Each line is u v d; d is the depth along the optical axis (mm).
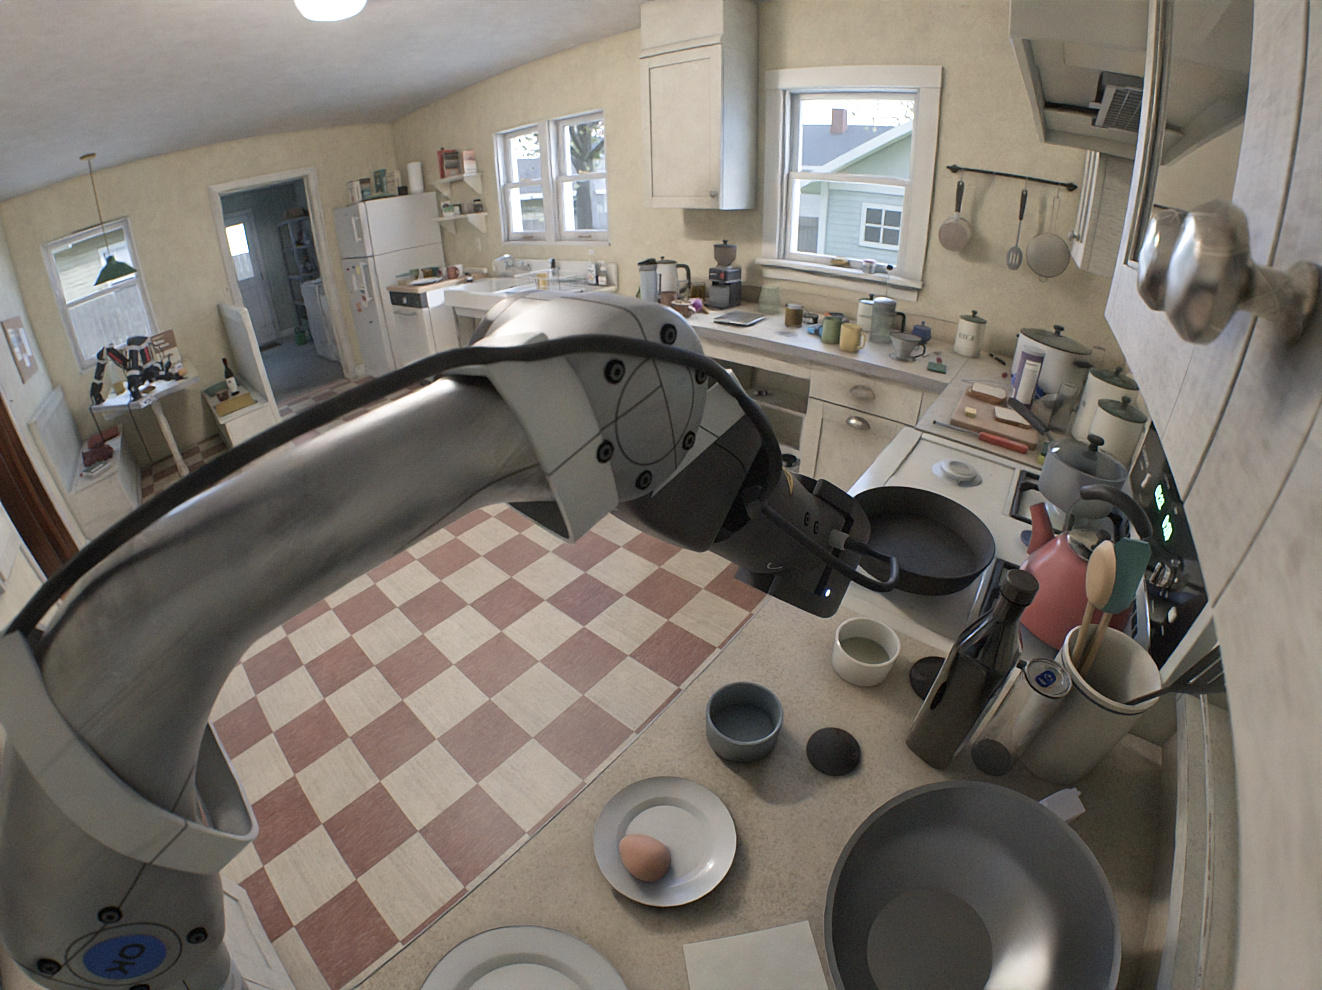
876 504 922
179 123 2101
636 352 142
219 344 3583
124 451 2902
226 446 3556
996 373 1749
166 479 3122
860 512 353
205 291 3326
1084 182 1299
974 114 1581
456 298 3484
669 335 157
